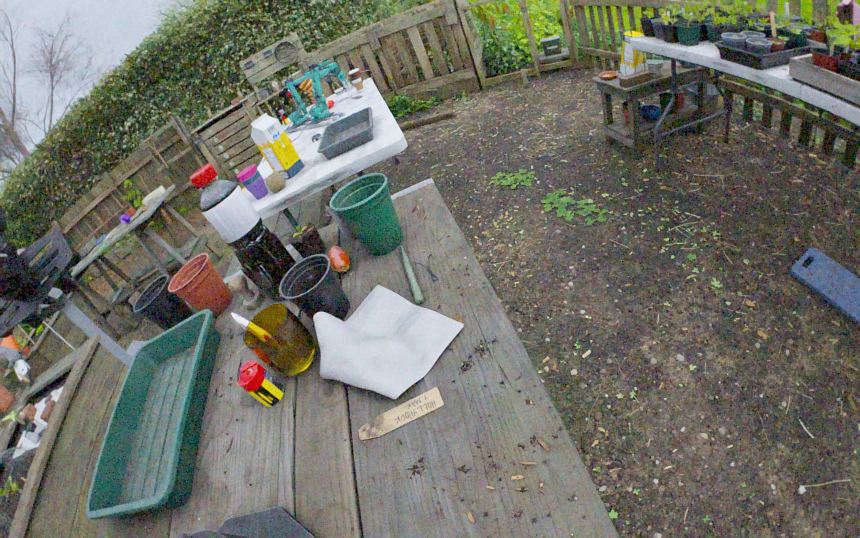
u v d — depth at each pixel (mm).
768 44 749
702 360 1028
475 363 409
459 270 531
